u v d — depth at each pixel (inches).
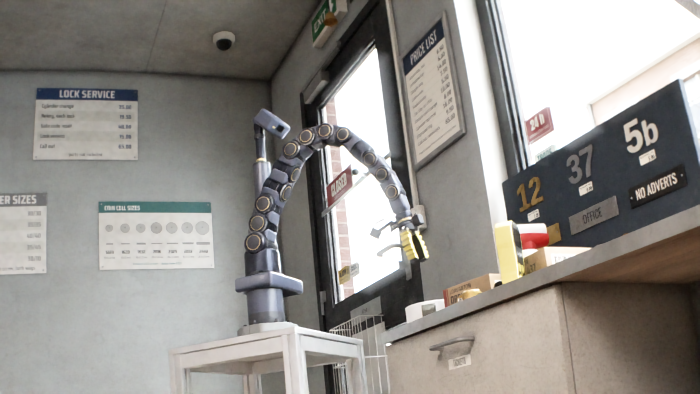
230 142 150.49
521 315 52.54
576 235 69.88
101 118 139.53
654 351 51.92
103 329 134.18
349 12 115.04
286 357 66.82
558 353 48.78
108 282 135.87
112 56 135.85
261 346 68.17
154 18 124.94
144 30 128.46
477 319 57.99
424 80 93.17
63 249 133.11
